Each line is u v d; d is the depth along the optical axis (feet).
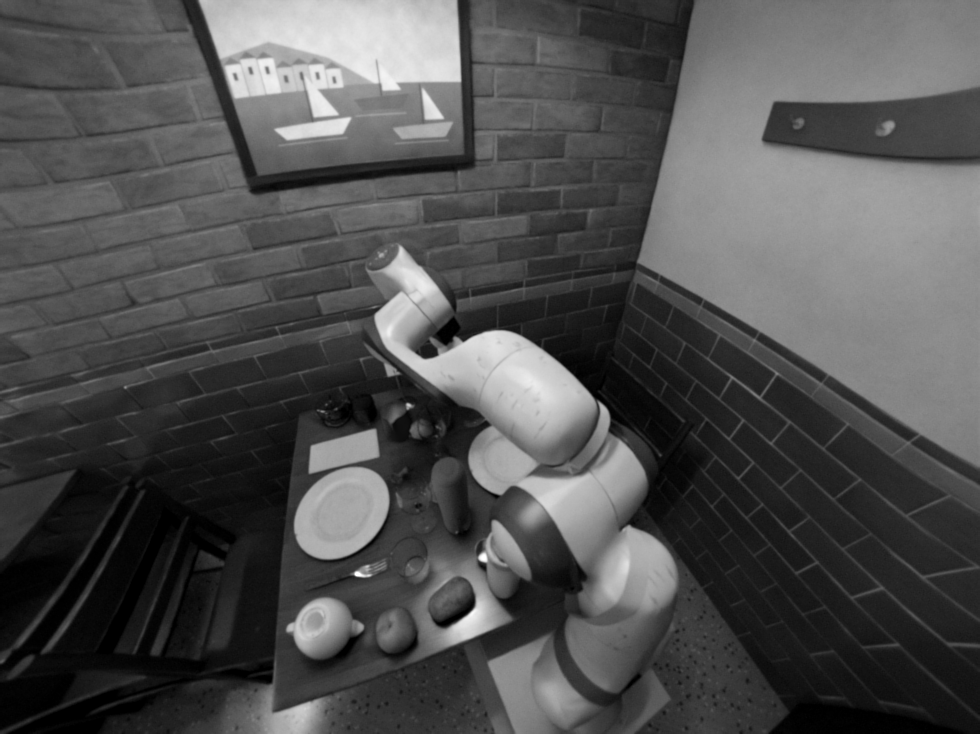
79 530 3.286
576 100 2.530
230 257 2.352
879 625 2.000
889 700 2.024
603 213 3.322
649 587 0.880
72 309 2.062
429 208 2.692
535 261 3.402
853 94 1.578
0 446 2.402
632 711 1.850
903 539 1.807
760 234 2.421
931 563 1.696
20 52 1.341
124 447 2.905
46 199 1.663
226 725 2.842
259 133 1.926
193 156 1.869
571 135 2.702
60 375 2.286
